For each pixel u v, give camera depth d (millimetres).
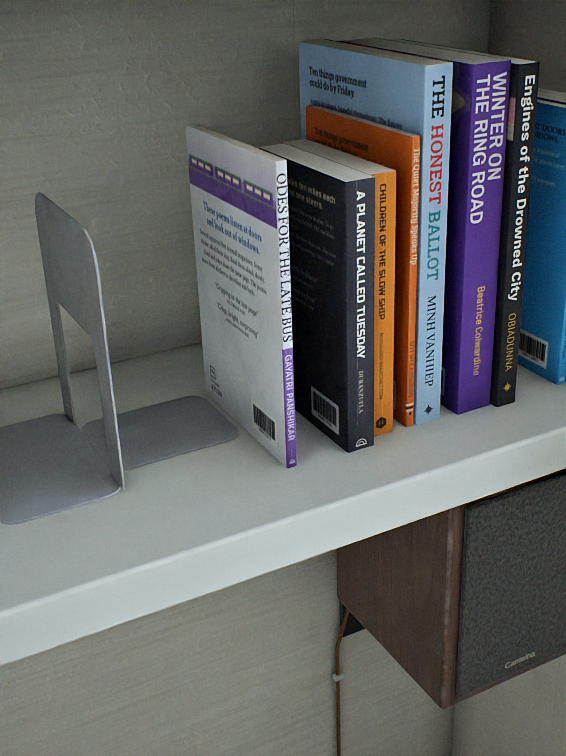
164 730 961
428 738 1166
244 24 735
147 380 751
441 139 595
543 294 710
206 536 562
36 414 707
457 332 660
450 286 655
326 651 1028
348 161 614
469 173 611
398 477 612
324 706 1058
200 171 640
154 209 755
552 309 705
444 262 631
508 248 642
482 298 655
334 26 770
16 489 612
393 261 613
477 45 839
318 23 762
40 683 870
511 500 740
